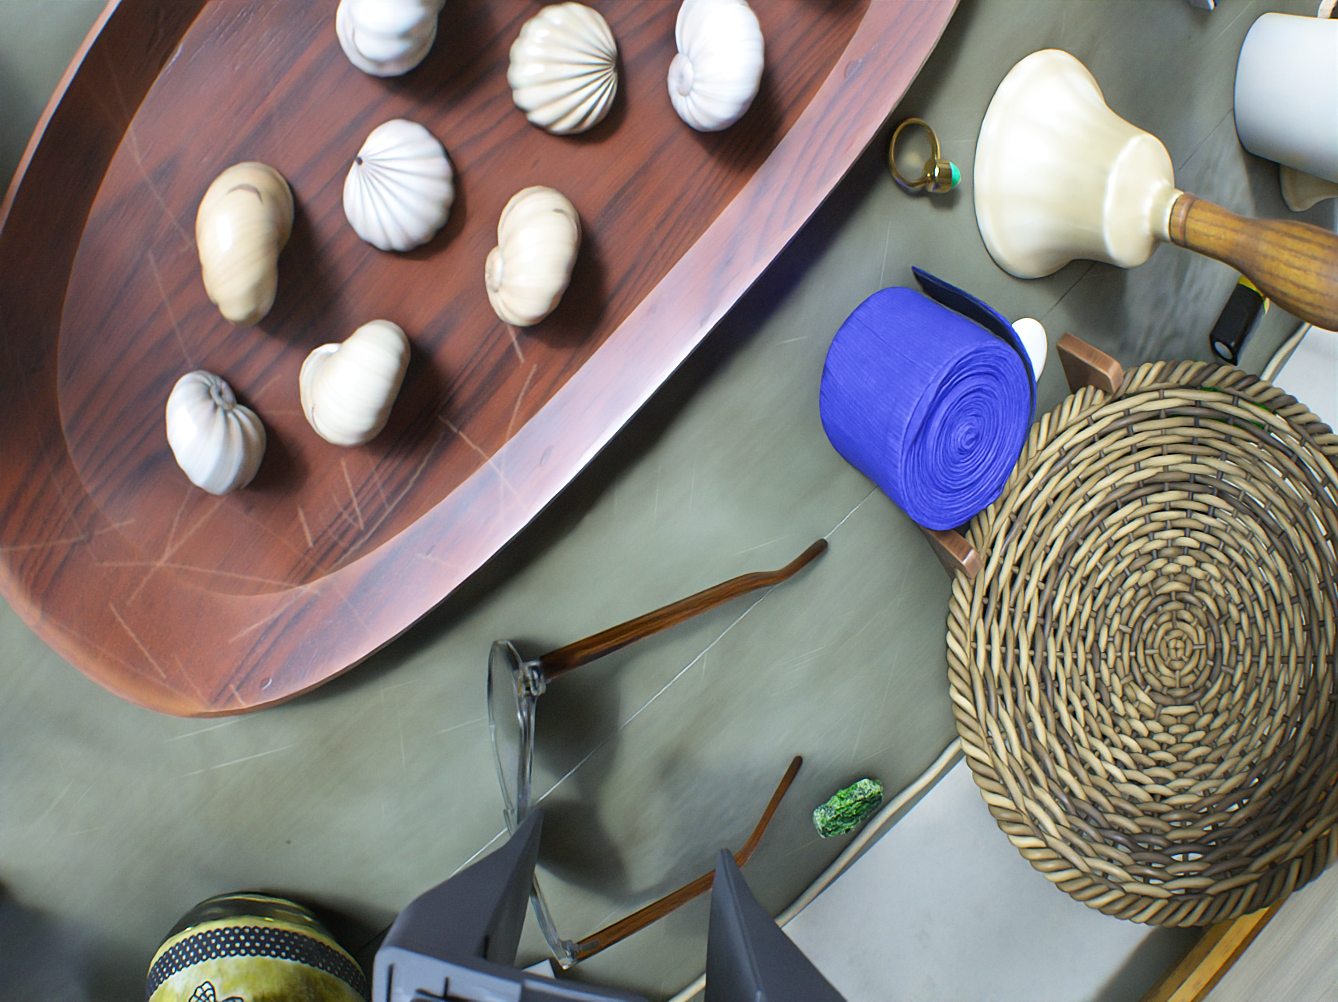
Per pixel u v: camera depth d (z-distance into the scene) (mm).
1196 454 323
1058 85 271
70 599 195
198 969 235
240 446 194
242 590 225
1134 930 381
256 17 170
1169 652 314
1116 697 317
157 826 253
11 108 157
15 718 214
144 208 175
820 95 239
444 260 215
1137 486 337
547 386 242
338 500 228
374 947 320
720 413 283
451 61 195
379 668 267
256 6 169
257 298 179
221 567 220
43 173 153
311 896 294
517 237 205
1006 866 449
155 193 175
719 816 373
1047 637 335
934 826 492
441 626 271
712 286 244
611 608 297
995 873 451
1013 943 418
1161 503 332
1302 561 284
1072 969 389
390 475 232
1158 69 308
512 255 206
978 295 312
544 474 244
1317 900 304
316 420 202
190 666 220
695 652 323
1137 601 329
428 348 222
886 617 364
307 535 228
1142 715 311
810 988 167
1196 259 369
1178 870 260
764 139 238
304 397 205
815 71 236
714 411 282
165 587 213
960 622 331
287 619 232
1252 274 212
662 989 420
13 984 250
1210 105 332
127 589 206
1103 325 353
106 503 197
